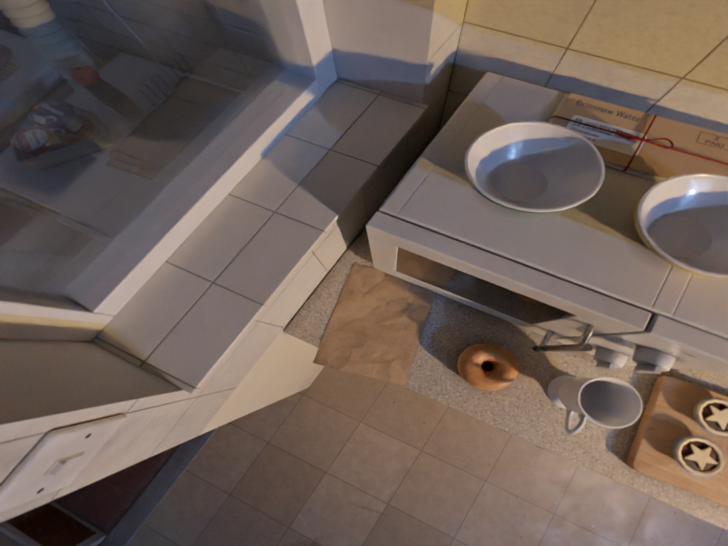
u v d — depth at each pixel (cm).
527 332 66.7
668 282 42.4
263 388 83.8
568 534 129.9
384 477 138.5
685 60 46.8
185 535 135.2
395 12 46.3
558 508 132.6
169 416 48.0
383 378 65.1
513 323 65.7
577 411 54.0
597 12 45.8
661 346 43.4
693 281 42.3
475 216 46.4
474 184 41.5
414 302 69.4
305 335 68.4
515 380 64.1
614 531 129.5
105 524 137.5
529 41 53.0
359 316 69.0
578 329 51.5
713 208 42.6
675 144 47.7
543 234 45.1
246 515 136.4
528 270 43.9
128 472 143.1
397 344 67.0
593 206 46.1
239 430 146.4
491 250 44.9
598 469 58.9
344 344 67.4
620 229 44.9
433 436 142.4
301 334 68.5
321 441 143.7
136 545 134.8
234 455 143.4
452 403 63.3
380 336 67.6
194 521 136.5
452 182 48.1
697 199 42.6
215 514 137.0
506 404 62.8
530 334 66.6
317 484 138.7
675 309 41.4
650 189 40.3
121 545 134.7
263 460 142.3
